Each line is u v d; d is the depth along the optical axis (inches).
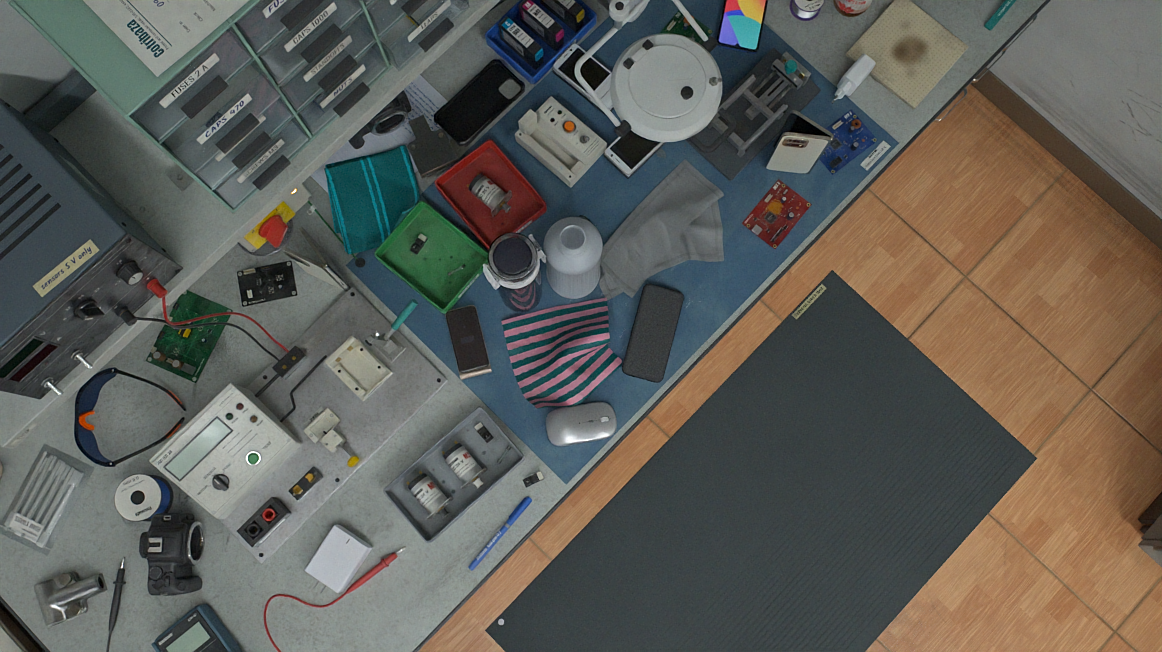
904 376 95.44
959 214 98.51
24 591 60.73
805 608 91.52
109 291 43.58
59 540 61.28
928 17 67.72
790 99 66.30
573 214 65.26
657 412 94.69
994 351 96.10
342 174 65.41
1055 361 95.99
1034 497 93.67
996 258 97.75
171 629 58.90
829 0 68.24
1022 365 95.89
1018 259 97.76
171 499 61.70
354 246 64.58
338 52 44.27
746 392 95.04
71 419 62.61
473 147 66.00
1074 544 92.94
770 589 91.79
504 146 66.04
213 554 61.24
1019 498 93.64
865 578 92.09
